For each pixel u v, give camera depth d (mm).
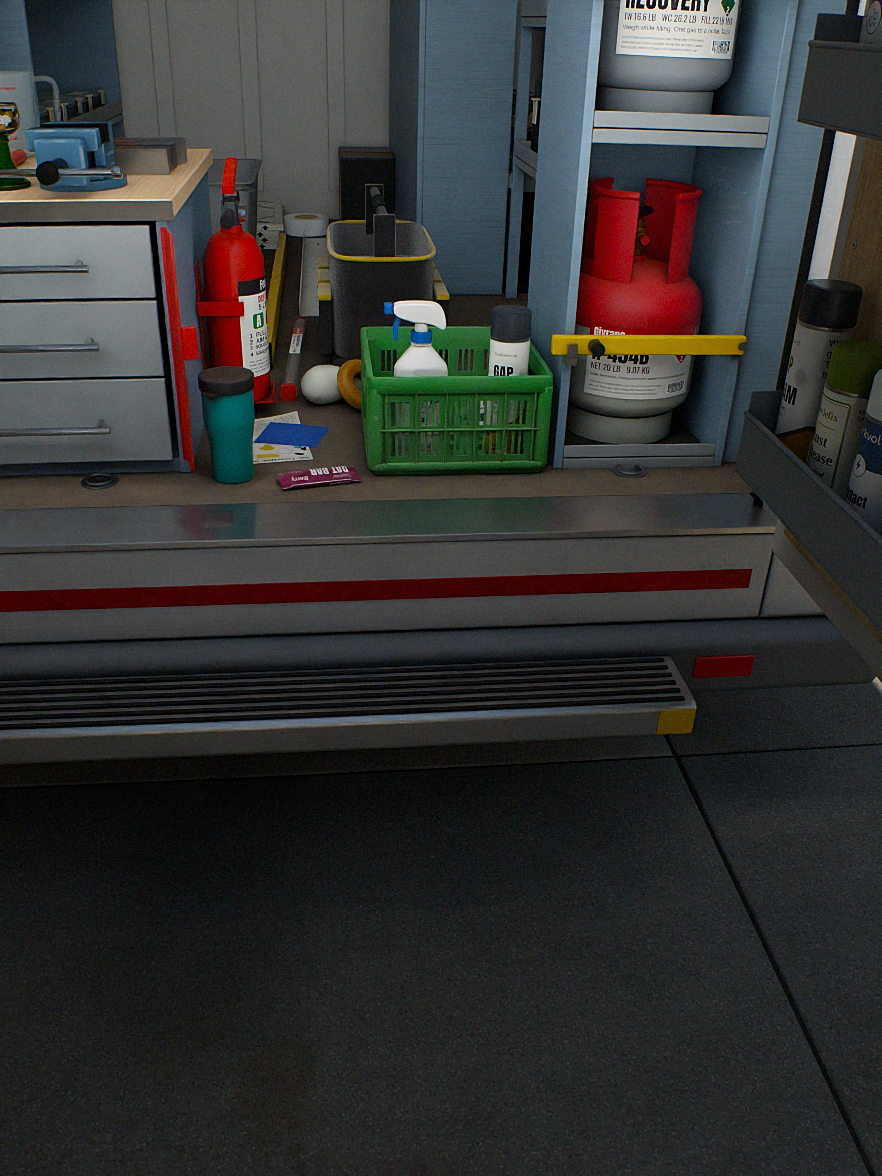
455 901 1542
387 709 1410
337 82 3443
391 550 1472
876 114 911
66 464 1612
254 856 1613
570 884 1579
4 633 1473
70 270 1400
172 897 1532
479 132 2518
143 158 1603
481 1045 1323
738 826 1701
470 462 1641
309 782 1773
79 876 1562
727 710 1989
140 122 3445
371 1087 1265
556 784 1785
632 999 1392
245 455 1586
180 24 3304
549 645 1537
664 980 1421
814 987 1413
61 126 1445
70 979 1393
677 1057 1312
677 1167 1180
